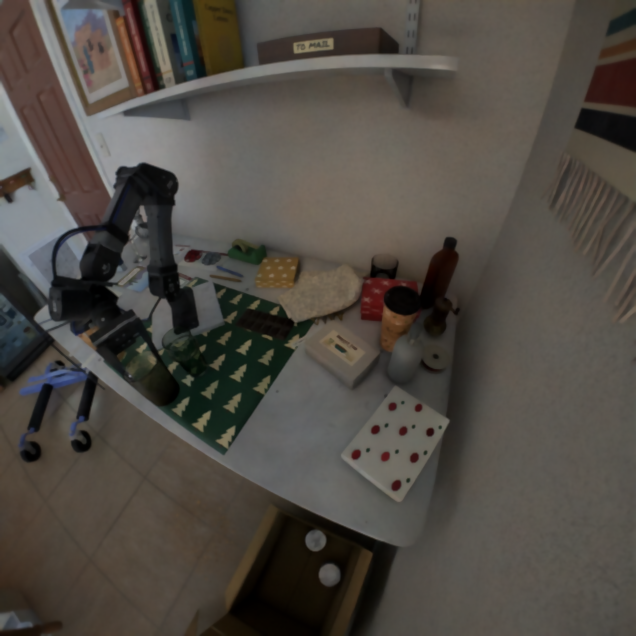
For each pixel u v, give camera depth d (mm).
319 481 430
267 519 789
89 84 700
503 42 329
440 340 636
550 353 272
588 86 228
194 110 684
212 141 747
